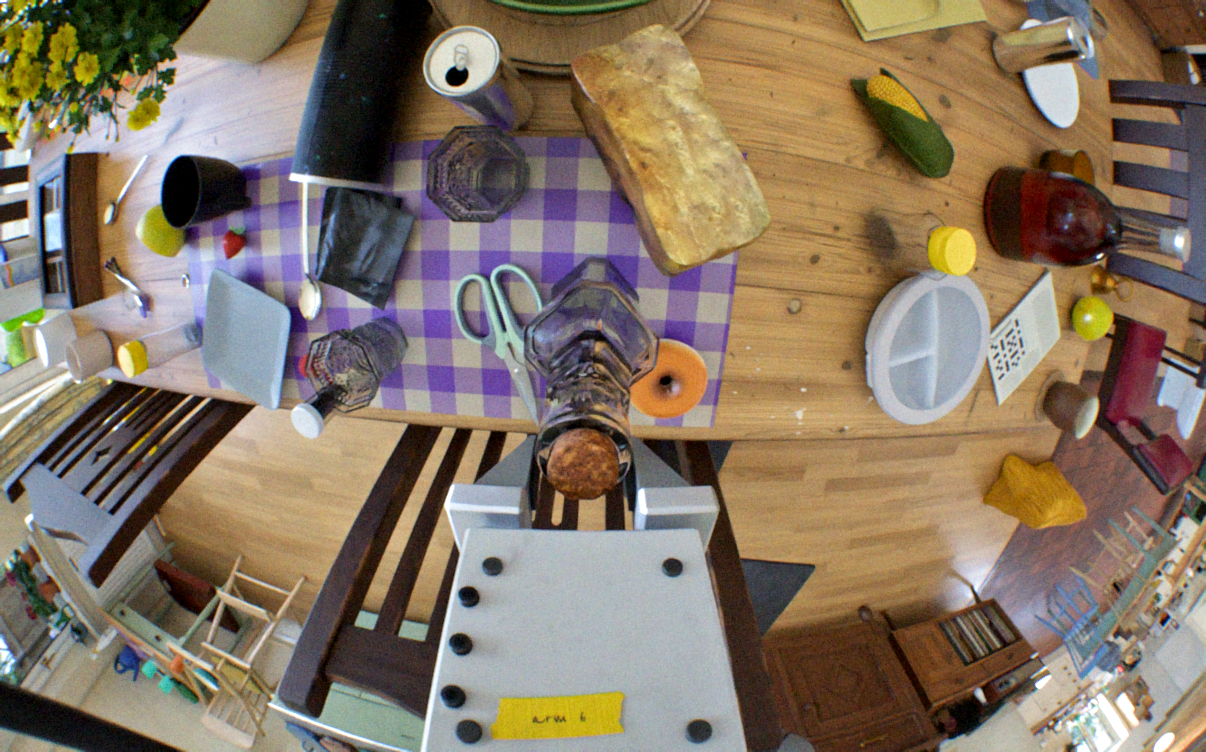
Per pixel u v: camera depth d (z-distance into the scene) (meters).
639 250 0.441
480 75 0.251
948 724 1.043
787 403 0.500
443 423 0.505
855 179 0.412
